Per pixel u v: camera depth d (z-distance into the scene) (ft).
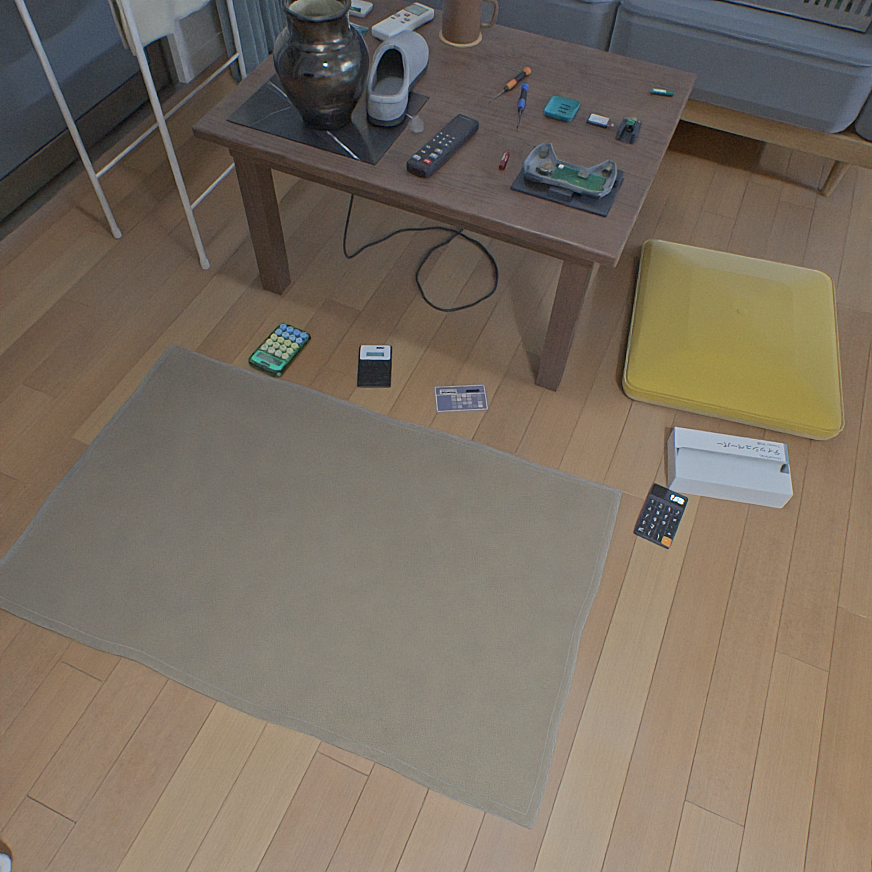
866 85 5.344
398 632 3.991
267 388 4.893
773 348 4.915
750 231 6.018
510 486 4.528
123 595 4.057
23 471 4.510
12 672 3.823
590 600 4.117
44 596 4.027
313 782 3.573
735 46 5.463
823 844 3.491
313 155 4.156
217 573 4.152
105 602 4.025
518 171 4.133
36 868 3.333
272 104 4.414
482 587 4.155
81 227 5.785
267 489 4.472
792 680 3.931
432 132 4.319
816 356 4.968
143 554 4.203
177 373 4.942
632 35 5.698
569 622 4.039
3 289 5.377
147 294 5.395
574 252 3.838
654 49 5.711
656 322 5.112
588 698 3.843
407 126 4.345
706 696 3.868
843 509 4.545
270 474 4.533
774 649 4.025
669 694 3.868
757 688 3.901
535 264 5.711
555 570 4.218
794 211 6.184
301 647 3.927
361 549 4.265
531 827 3.463
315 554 4.238
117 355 5.057
